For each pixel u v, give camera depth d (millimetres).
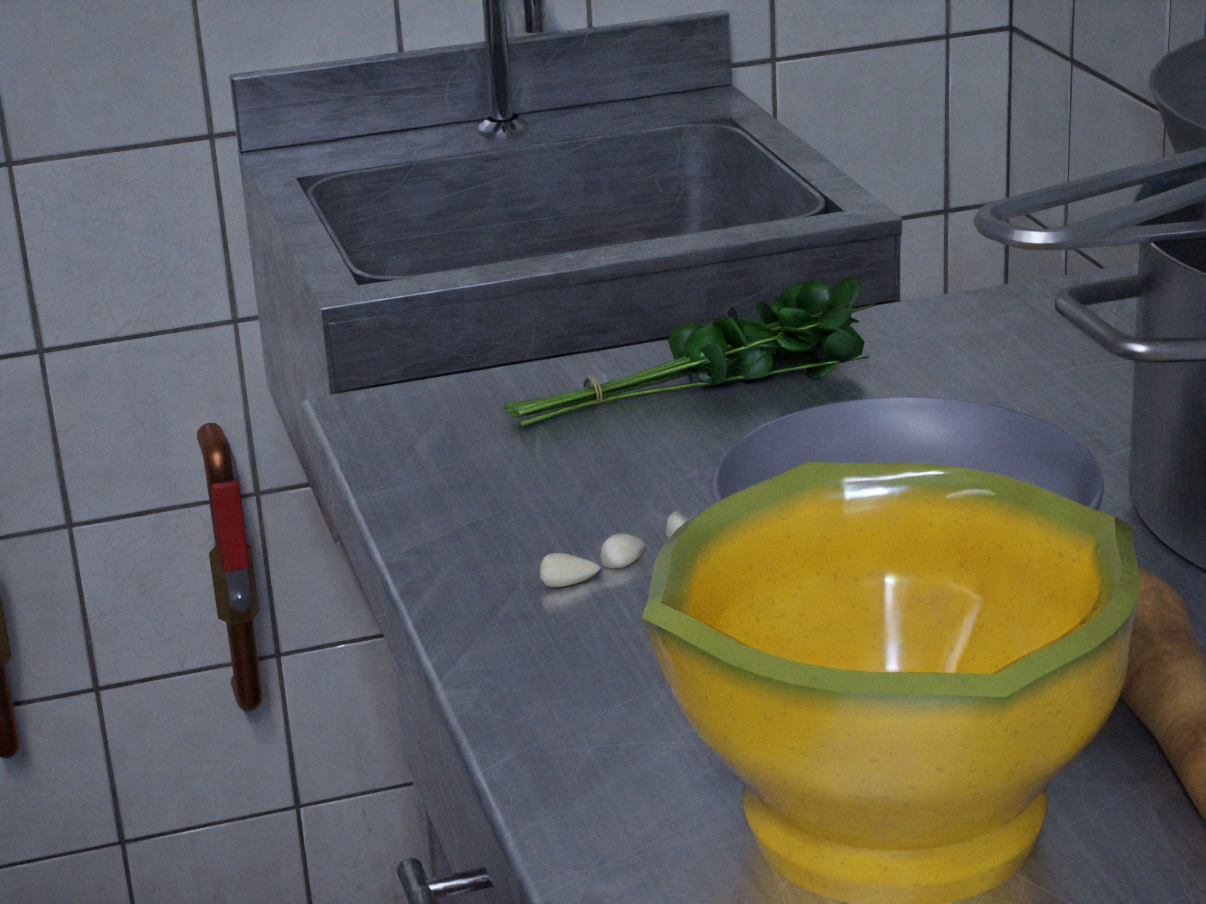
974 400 1230
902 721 773
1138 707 920
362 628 2051
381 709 2088
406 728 1310
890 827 814
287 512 1988
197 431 1935
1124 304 1336
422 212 1809
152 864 2085
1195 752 875
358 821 2127
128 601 1979
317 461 1245
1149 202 905
